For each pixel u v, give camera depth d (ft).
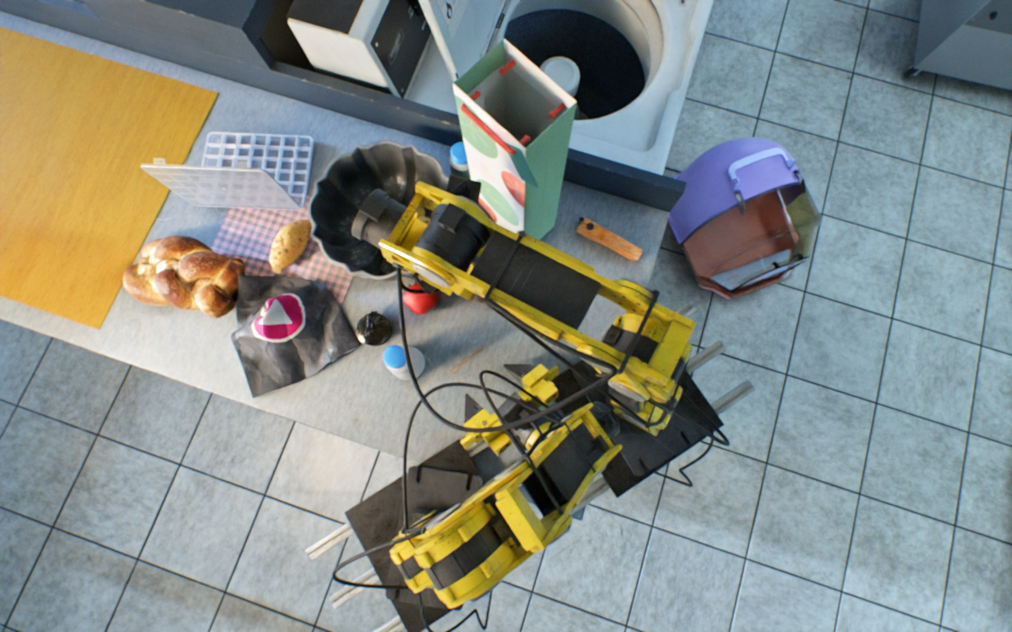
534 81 2.120
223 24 2.793
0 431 5.948
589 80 5.203
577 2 4.196
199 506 5.763
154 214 3.295
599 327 3.128
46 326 3.152
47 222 3.289
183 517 5.740
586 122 3.429
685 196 5.648
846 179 6.532
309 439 5.907
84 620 5.529
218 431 5.932
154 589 5.588
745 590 5.549
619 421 2.844
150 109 3.452
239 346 3.022
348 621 5.511
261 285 3.114
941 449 5.839
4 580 5.617
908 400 5.955
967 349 6.073
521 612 5.518
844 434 5.880
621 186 3.168
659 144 3.343
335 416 3.028
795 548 5.633
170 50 3.371
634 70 4.572
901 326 6.135
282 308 2.958
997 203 6.451
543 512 1.853
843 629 5.464
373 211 1.813
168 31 3.146
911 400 5.955
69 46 3.562
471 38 3.300
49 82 3.500
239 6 2.812
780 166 5.221
